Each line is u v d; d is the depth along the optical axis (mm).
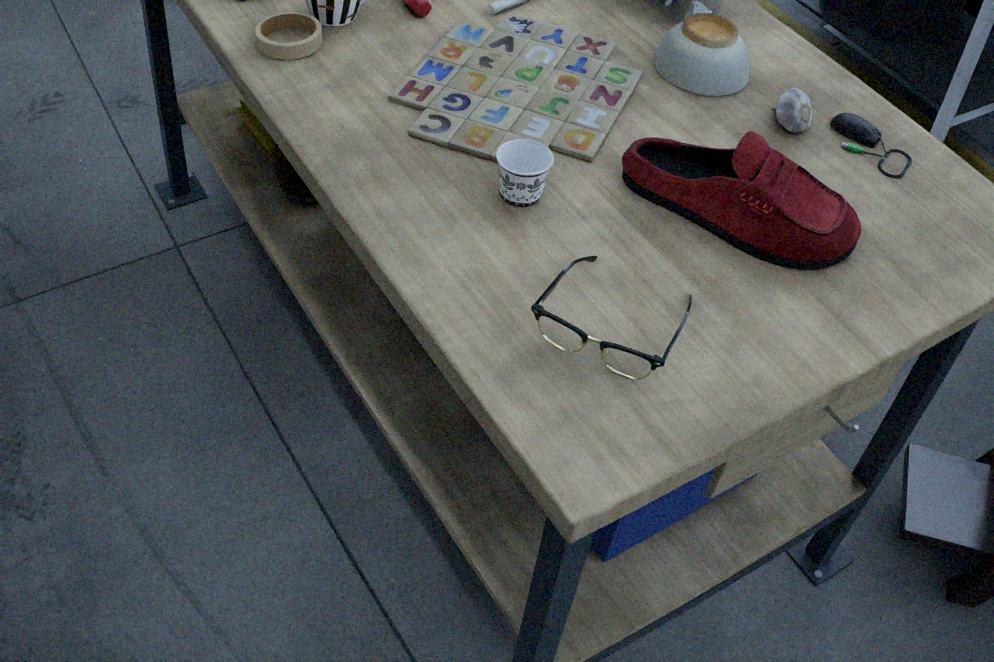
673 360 1025
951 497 1743
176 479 1812
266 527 1758
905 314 1095
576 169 1229
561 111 1296
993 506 1732
